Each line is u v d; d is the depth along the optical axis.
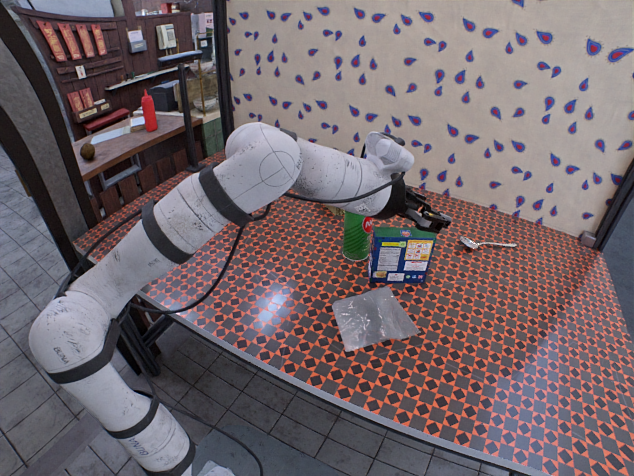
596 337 0.602
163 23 2.262
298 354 0.592
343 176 0.384
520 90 0.781
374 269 0.720
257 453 0.825
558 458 0.412
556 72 0.701
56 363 0.277
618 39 0.603
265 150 0.307
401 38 0.855
